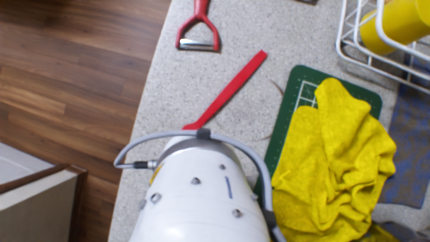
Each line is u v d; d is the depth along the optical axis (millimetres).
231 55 324
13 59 1225
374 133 320
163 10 1208
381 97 327
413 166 331
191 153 148
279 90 326
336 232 322
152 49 1222
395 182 333
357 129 303
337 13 319
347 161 316
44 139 1256
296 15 320
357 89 323
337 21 320
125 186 337
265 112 329
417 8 198
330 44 322
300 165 327
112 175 1267
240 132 331
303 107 323
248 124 330
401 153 330
